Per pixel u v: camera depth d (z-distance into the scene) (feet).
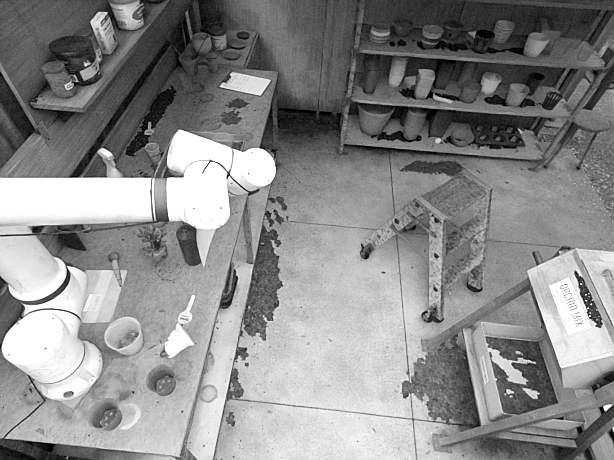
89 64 4.910
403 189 10.645
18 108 5.044
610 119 13.244
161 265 5.394
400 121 11.789
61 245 5.480
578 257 4.689
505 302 6.137
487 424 5.726
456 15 9.872
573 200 10.599
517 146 11.229
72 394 4.115
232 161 3.152
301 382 7.186
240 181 3.212
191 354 4.597
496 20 9.879
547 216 10.174
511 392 6.214
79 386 4.141
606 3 8.085
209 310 4.975
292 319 8.001
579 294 4.510
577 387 4.727
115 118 7.427
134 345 4.385
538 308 5.062
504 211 10.237
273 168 3.248
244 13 10.312
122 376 4.407
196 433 5.995
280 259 8.971
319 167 11.113
